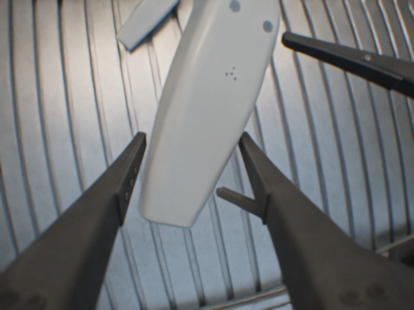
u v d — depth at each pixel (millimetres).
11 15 361
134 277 375
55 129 357
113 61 369
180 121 110
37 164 353
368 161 410
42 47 357
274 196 83
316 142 403
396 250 374
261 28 114
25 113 352
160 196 118
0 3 349
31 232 348
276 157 392
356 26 417
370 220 419
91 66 369
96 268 64
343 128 406
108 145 377
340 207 402
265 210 89
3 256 341
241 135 126
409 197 420
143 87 373
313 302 50
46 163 355
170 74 123
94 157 363
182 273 372
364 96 413
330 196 400
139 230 367
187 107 109
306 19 418
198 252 375
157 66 377
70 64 362
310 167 398
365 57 113
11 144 349
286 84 397
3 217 344
